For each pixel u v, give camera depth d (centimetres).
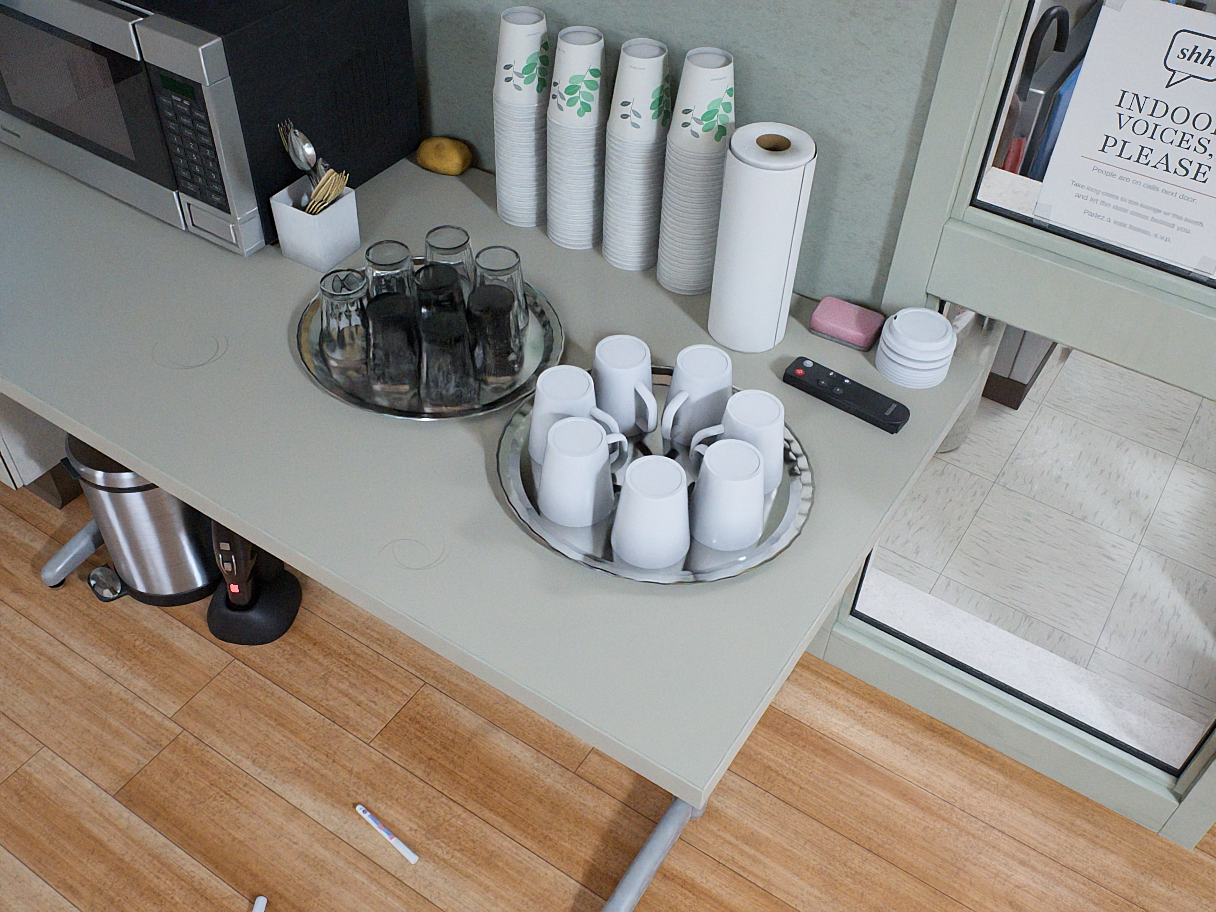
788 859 182.5
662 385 147.1
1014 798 191.4
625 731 111.3
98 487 191.8
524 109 158.8
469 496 132.7
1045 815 189.4
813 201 154.6
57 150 172.5
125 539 201.1
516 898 176.6
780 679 117.3
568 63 149.9
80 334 151.1
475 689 203.2
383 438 139.0
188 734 195.0
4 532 225.4
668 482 121.4
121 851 179.9
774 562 127.1
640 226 159.8
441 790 189.1
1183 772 180.5
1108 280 137.0
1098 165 133.1
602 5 155.1
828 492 135.0
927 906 177.8
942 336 146.1
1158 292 135.6
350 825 184.2
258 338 151.7
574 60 149.4
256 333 152.4
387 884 177.5
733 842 184.3
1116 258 137.5
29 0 153.4
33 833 181.6
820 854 183.3
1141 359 140.2
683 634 119.7
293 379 146.1
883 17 134.4
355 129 169.3
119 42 147.4
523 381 146.8
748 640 119.5
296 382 145.8
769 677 116.3
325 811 185.8
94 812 184.4
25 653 205.5
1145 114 126.9
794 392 147.4
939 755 196.7
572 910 175.6
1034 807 190.3
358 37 162.0
